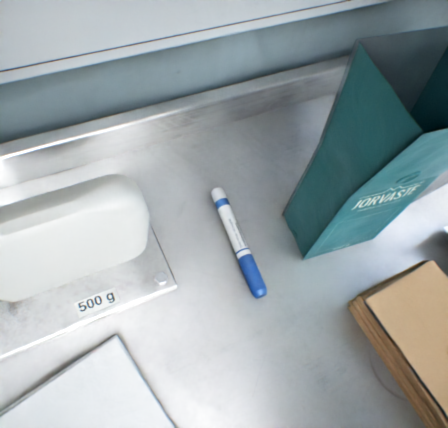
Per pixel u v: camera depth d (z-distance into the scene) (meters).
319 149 0.373
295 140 0.542
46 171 0.462
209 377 0.388
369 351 0.419
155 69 0.449
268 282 0.441
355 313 0.428
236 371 0.394
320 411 0.386
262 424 0.375
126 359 0.365
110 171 0.483
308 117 0.565
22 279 0.200
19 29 0.301
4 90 0.389
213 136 0.528
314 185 0.402
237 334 0.410
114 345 0.370
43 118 0.438
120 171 0.485
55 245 0.175
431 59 0.330
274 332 0.416
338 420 0.384
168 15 0.347
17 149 0.423
